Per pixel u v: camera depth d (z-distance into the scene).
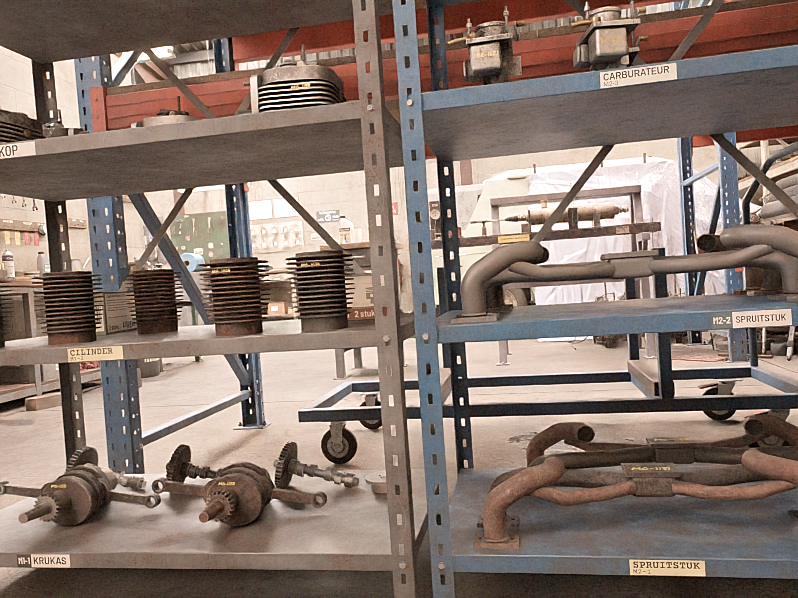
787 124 1.399
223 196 10.927
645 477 1.141
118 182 1.527
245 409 2.959
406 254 10.400
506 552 1.086
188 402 3.714
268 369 5.003
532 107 1.097
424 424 1.087
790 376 3.246
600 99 1.077
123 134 1.170
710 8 1.443
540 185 5.813
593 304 1.393
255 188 10.818
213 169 1.446
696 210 5.565
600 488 1.124
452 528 1.205
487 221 4.400
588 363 4.151
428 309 1.077
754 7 1.612
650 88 1.032
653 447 1.314
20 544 1.285
